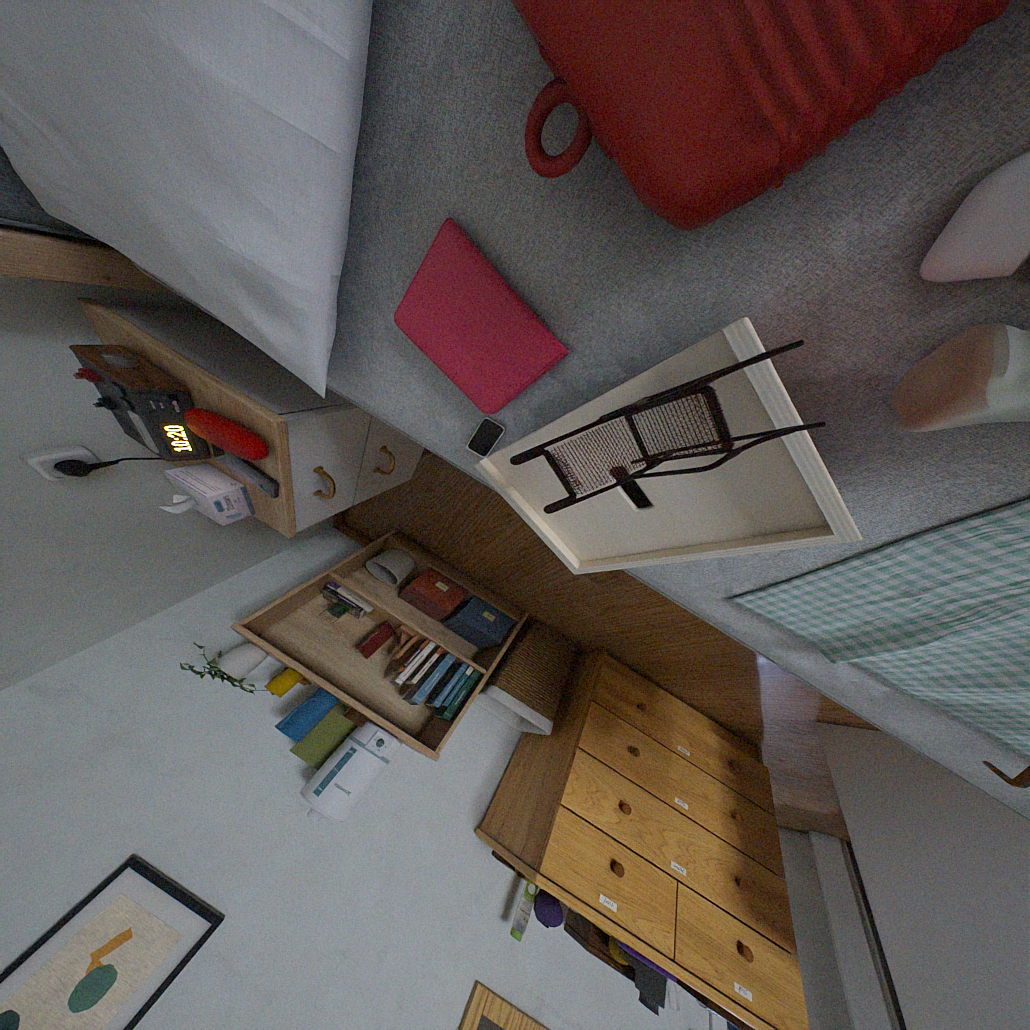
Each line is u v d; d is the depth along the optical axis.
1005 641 0.239
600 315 0.217
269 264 0.227
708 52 0.106
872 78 0.104
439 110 0.184
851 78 0.104
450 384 0.305
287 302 0.252
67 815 0.855
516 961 0.995
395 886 1.000
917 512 0.212
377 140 0.206
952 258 0.135
